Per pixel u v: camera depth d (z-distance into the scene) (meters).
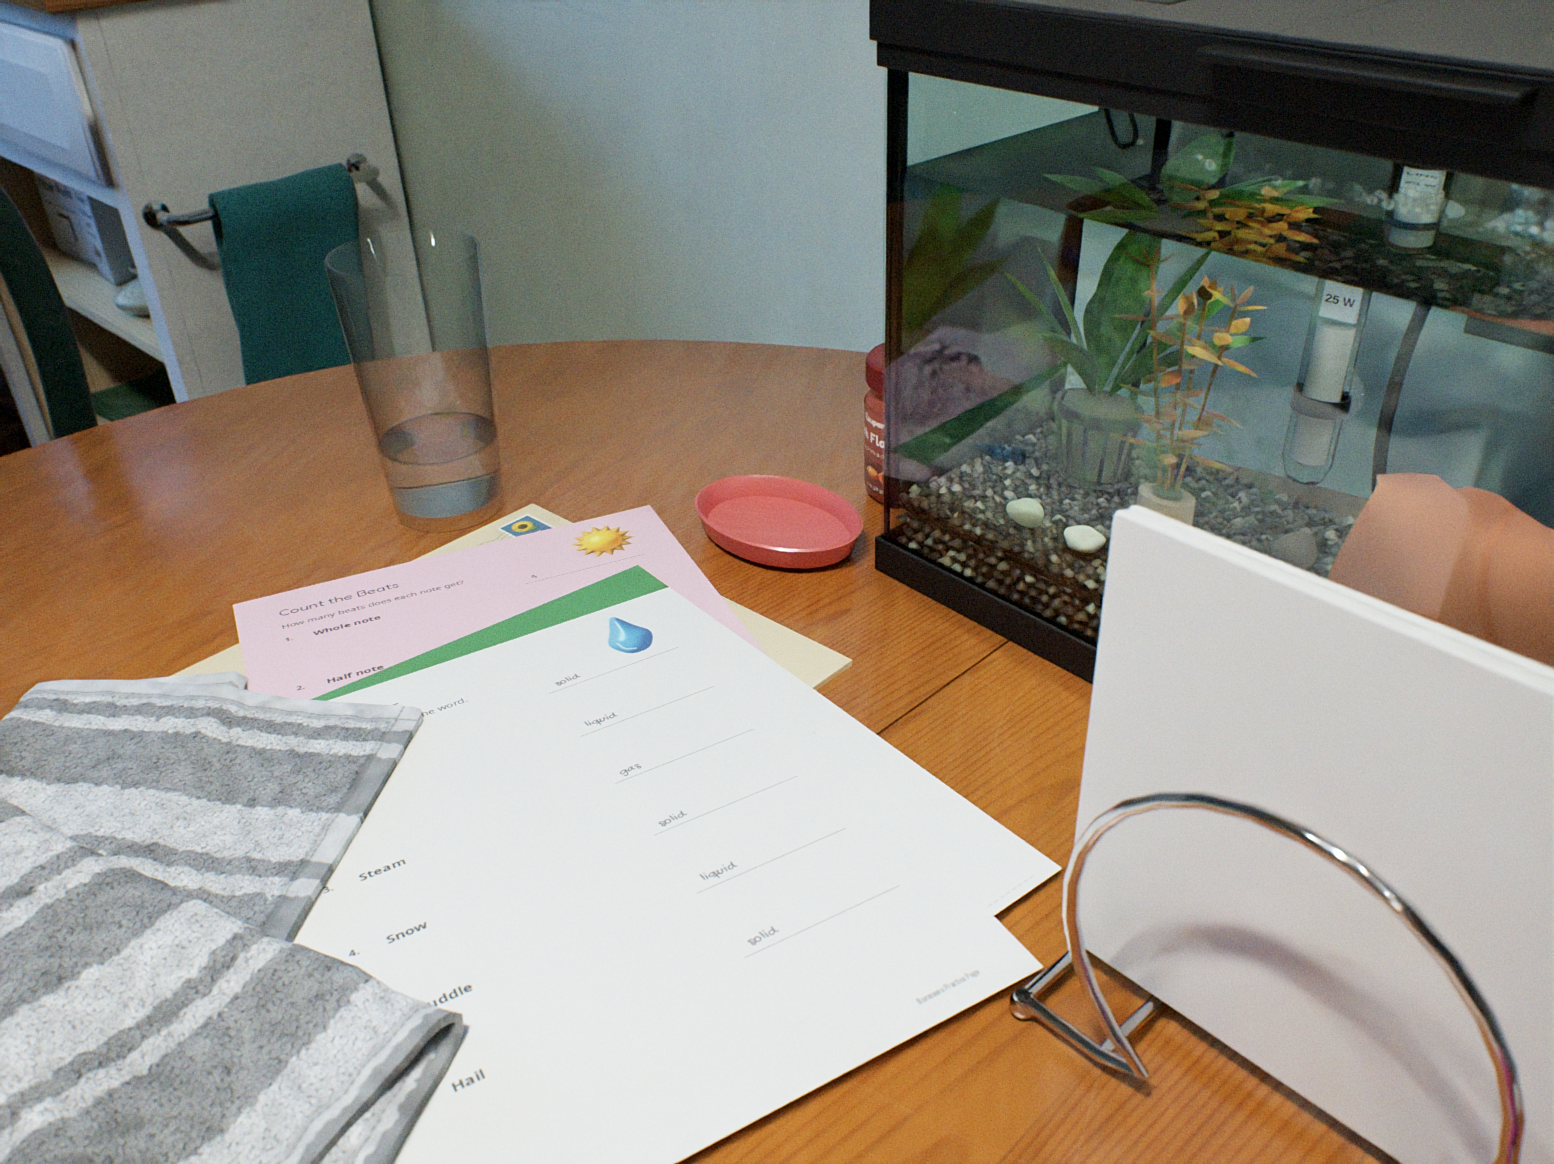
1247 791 0.360
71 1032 0.409
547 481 0.757
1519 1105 0.298
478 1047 0.419
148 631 0.639
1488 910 0.318
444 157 1.415
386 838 0.502
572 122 1.236
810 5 0.980
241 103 1.316
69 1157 0.372
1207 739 0.363
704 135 1.116
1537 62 0.360
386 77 1.433
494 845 0.497
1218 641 0.348
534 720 0.561
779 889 0.473
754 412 0.826
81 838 0.494
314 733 0.552
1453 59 0.371
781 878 0.477
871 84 0.969
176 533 0.720
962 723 0.558
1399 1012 0.350
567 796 0.519
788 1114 0.402
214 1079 0.404
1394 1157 0.371
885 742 0.541
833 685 0.584
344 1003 0.421
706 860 0.486
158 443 0.817
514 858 0.491
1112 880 0.415
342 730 0.553
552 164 1.284
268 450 0.804
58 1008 0.415
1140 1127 0.394
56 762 0.534
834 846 0.490
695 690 0.574
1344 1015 0.365
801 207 1.069
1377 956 0.348
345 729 0.553
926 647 0.606
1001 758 0.538
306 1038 0.414
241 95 1.313
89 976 0.427
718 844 0.493
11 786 0.521
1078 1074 0.410
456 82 1.343
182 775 0.525
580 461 0.777
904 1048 0.420
